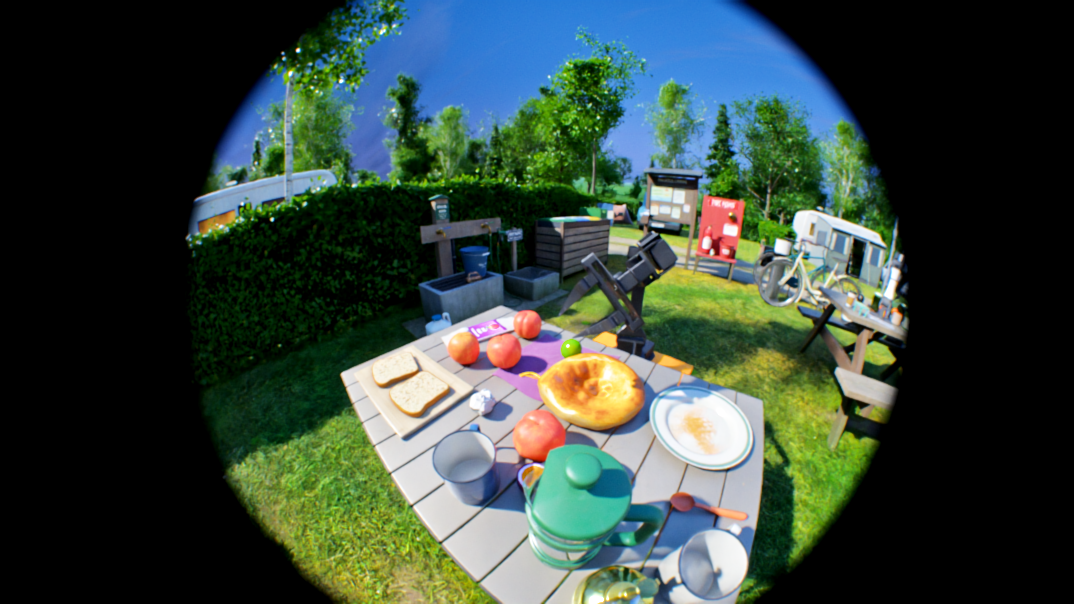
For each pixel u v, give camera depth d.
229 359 1.014
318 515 0.571
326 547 0.456
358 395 0.464
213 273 0.862
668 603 0.140
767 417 1.099
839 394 1.069
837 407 0.974
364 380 0.498
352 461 0.870
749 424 0.386
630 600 0.124
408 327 2.189
